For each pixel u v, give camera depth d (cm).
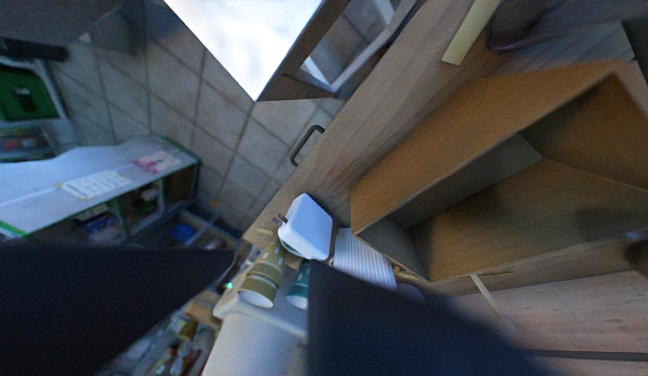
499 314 14.3
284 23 11.1
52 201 72.5
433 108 14.3
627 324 18.2
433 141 12.1
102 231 101.9
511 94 8.6
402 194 11.6
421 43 12.1
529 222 12.7
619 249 18.4
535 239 11.9
